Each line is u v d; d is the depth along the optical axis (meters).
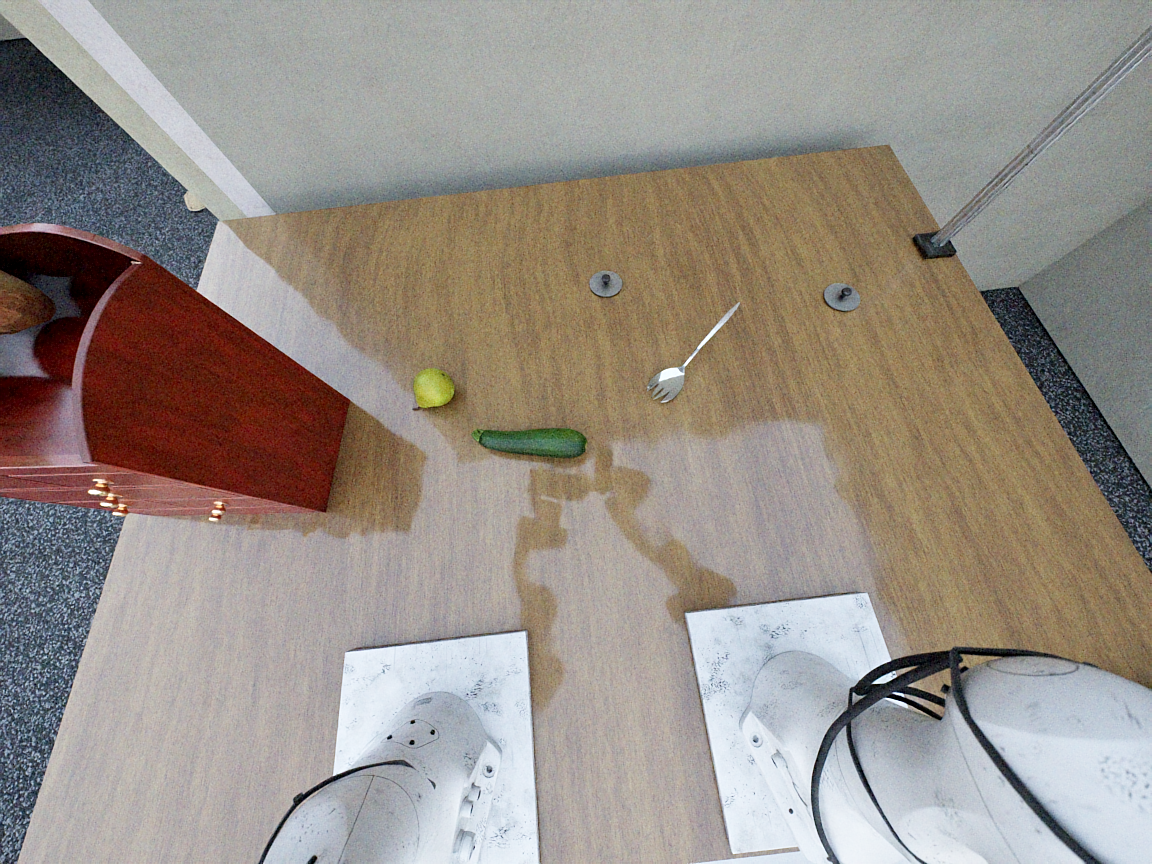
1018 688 0.207
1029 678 0.208
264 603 0.577
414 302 0.769
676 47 0.739
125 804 0.496
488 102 0.791
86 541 1.402
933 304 0.717
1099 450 1.369
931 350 0.683
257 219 0.872
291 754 0.508
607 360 0.703
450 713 0.477
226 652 0.555
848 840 0.383
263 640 0.559
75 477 0.381
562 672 0.529
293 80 0.724
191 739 0.519
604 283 0.756
